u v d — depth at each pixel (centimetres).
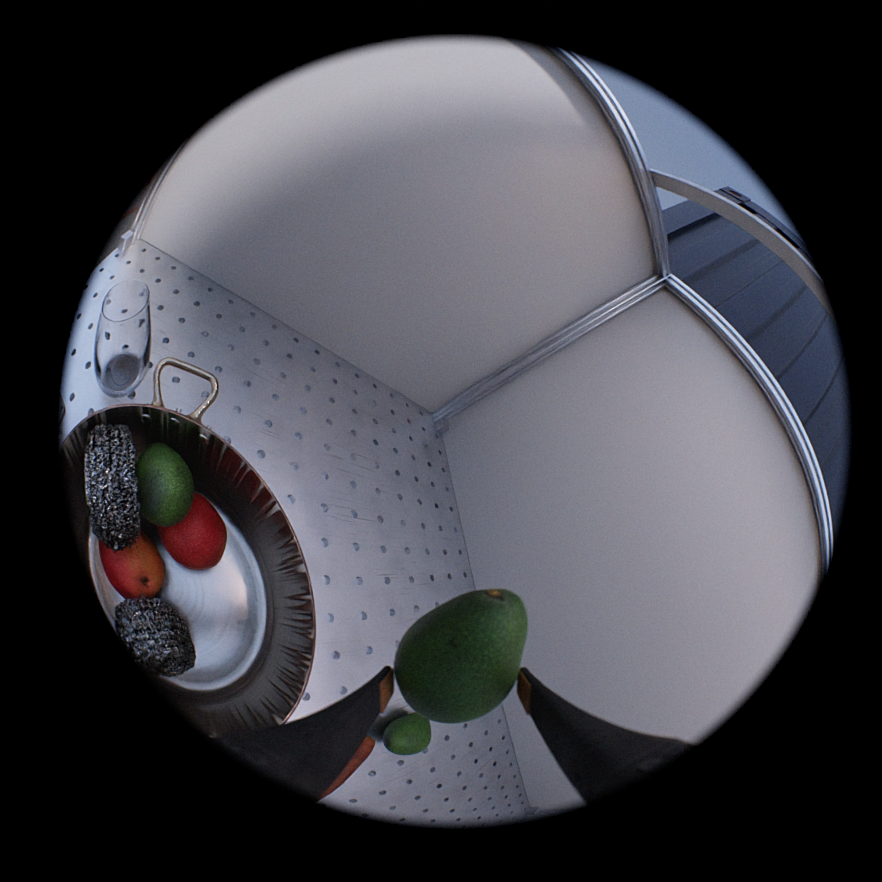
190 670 7.3
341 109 13.4
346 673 21.0
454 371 61.7
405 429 58.7
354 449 43.2
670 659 21.5
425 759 16.6
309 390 41.1
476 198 30.5
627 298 47.1
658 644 24.5
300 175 20.9
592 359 51.8
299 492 30.8
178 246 18.9
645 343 44.7
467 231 35.3
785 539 15.1
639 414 41.9
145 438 11.2
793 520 14.8
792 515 15.3
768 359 31.8
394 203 29.2
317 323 43.3
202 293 25.9
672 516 32.4
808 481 13.5
